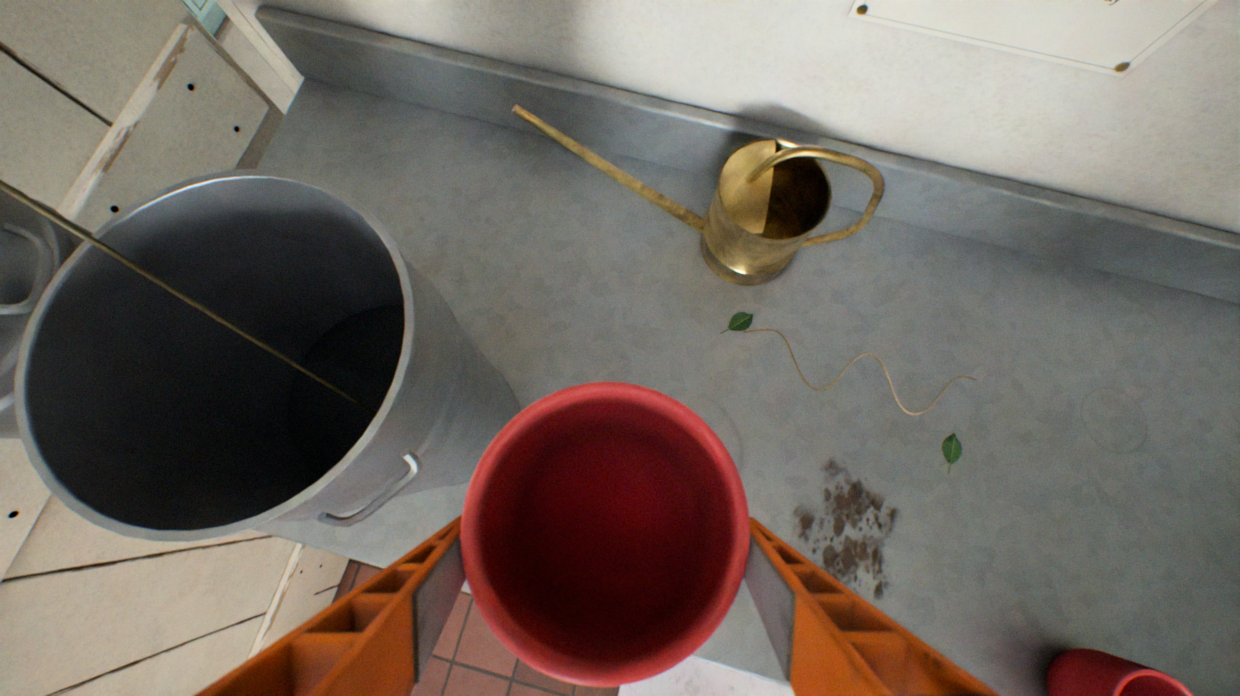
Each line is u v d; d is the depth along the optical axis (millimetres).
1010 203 524
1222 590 502
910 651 87
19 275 259
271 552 975
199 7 1621
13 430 298
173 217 230
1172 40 357
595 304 570
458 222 594
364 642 84
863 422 540
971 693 75
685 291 576
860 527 512
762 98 503
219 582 860
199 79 578
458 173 611
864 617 98
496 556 149
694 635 120
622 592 192
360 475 215
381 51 556
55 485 187
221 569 856
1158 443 539
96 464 207
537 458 178
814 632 95
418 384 222
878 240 596
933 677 82
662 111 532
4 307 246
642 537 202
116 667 709
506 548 166
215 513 221
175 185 221
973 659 482
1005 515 517
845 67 446
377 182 606
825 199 483
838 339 563
